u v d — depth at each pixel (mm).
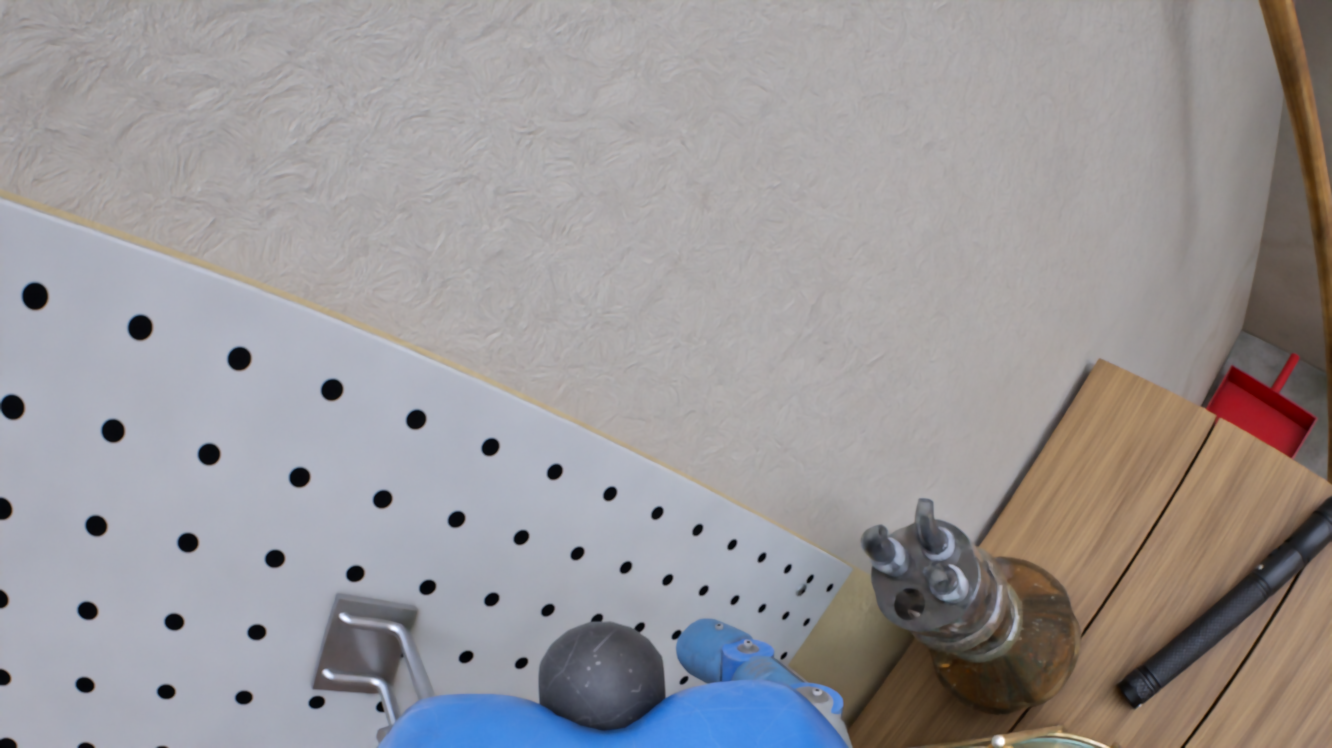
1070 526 458
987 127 215
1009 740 184
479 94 109
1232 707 366
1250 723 356
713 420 241
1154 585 412
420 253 130
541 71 113
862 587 425
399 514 155
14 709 94
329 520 141
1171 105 286
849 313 248
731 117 153
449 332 150
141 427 92
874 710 553
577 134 132
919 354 299
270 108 80
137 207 74
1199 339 707
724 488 271
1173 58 249
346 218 111
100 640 107
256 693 152
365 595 162
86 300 68
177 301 83
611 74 124
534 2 97
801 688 153
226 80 69
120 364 81
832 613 419
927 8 153
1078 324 402
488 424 157
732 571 277
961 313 299
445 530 169
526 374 176
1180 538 400
